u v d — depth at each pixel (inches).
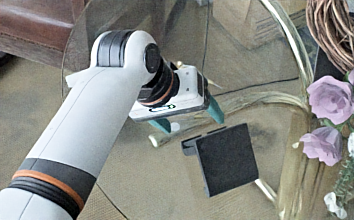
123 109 23.83
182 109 29.38
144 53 24.92
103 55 25.23
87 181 21.71
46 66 87.07
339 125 35.59
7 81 85.12
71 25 64.01
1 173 73.32
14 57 88.78
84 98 23.09
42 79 85.11
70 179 21.04
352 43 37.62
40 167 20.95
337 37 38.30
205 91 29.42
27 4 66.70
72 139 21.81
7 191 20.45
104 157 22.83
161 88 27.31
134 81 24.45
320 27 38.20
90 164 21.89
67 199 20.90
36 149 21.79
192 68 28.61
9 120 79.63
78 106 22.84
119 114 23.60
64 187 20.79
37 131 77.99
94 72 24.59
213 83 41.94
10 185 21.06
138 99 27.69
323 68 40.84
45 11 65.66
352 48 37.66
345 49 38.68
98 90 23.35
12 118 79.87
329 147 33.92
